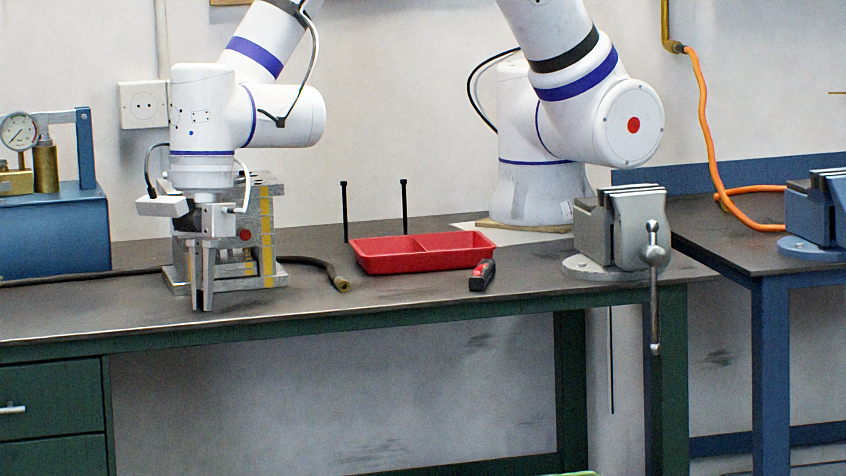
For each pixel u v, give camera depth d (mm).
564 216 3863
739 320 4263
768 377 3580
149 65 3887
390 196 4041
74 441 3313
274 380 4050
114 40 3864
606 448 4241
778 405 3594
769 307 3558
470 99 3912
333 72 3972
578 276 3476
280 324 3363
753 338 3602
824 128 4234
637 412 4244
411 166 4041
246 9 3912
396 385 4111
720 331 4257
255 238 3473
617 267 3460
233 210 3273
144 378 3987
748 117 4190
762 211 3981
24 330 3264
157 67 3891
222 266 3469
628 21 4095
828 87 4221
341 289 3439
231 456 4055
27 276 3604
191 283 3340
